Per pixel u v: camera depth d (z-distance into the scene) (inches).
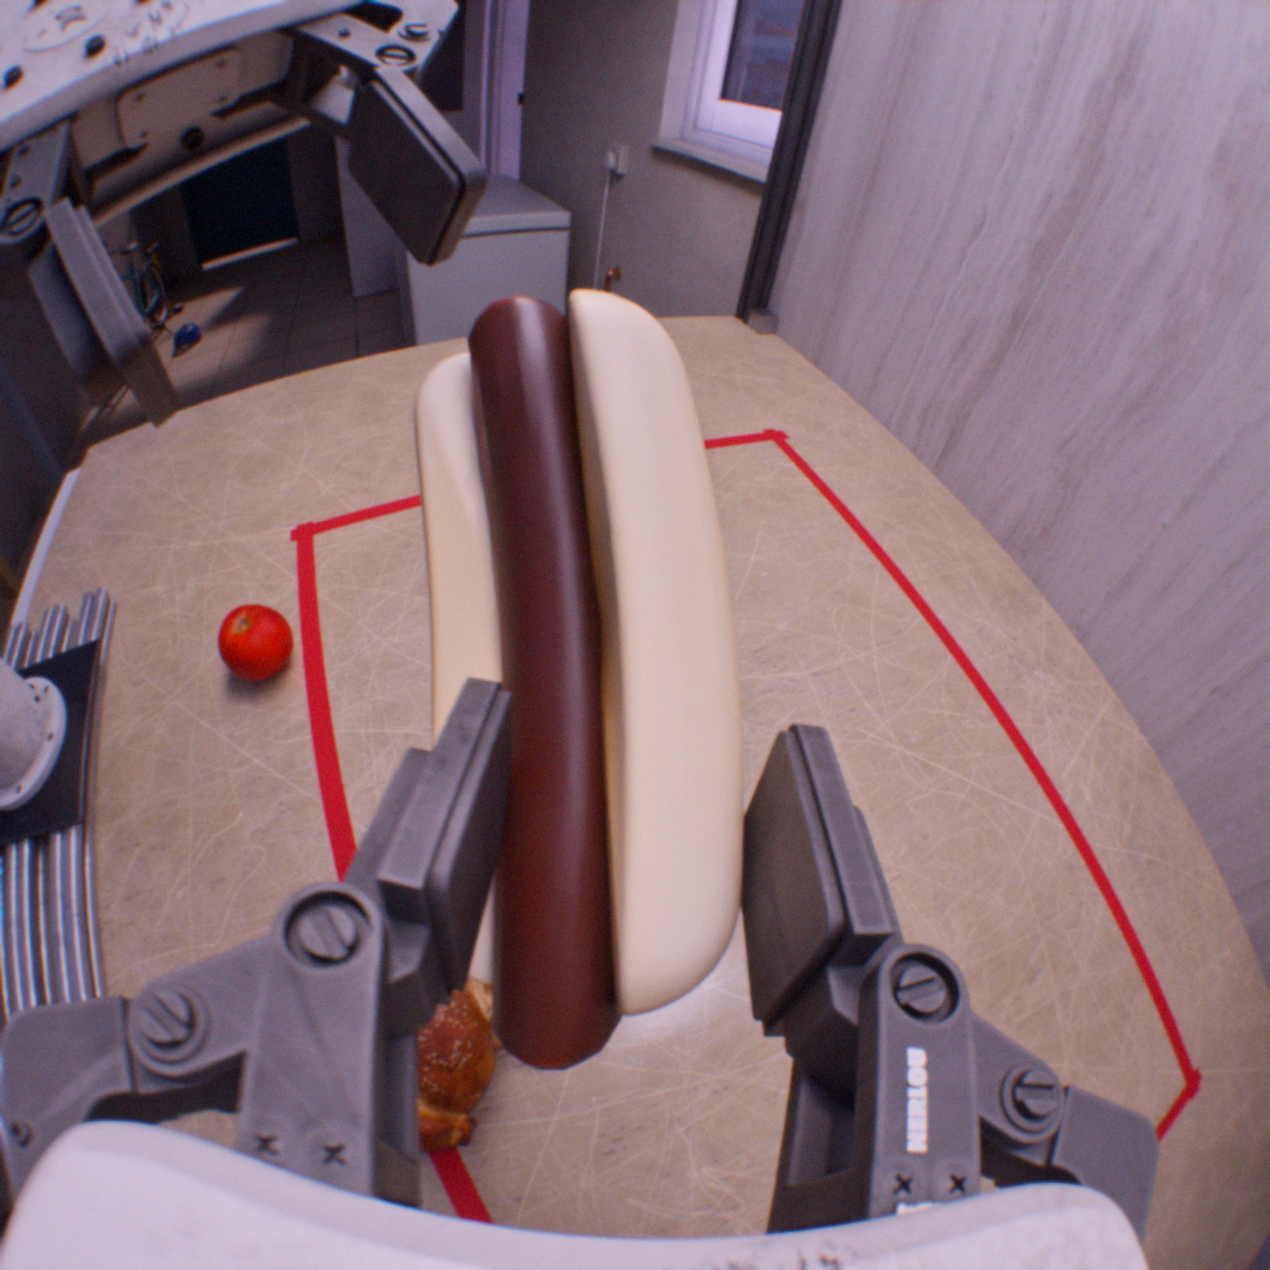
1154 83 7.50
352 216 95.40
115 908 10.97
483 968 3.65
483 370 3.98
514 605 3.95
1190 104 6.82
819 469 25.81
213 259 134.54
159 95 2.04
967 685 19.17
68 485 20.82
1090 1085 10.47
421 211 3.57
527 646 3.85
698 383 29.35
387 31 3.21
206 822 13.17
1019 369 20.21
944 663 19.66
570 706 3.70
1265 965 11.66
